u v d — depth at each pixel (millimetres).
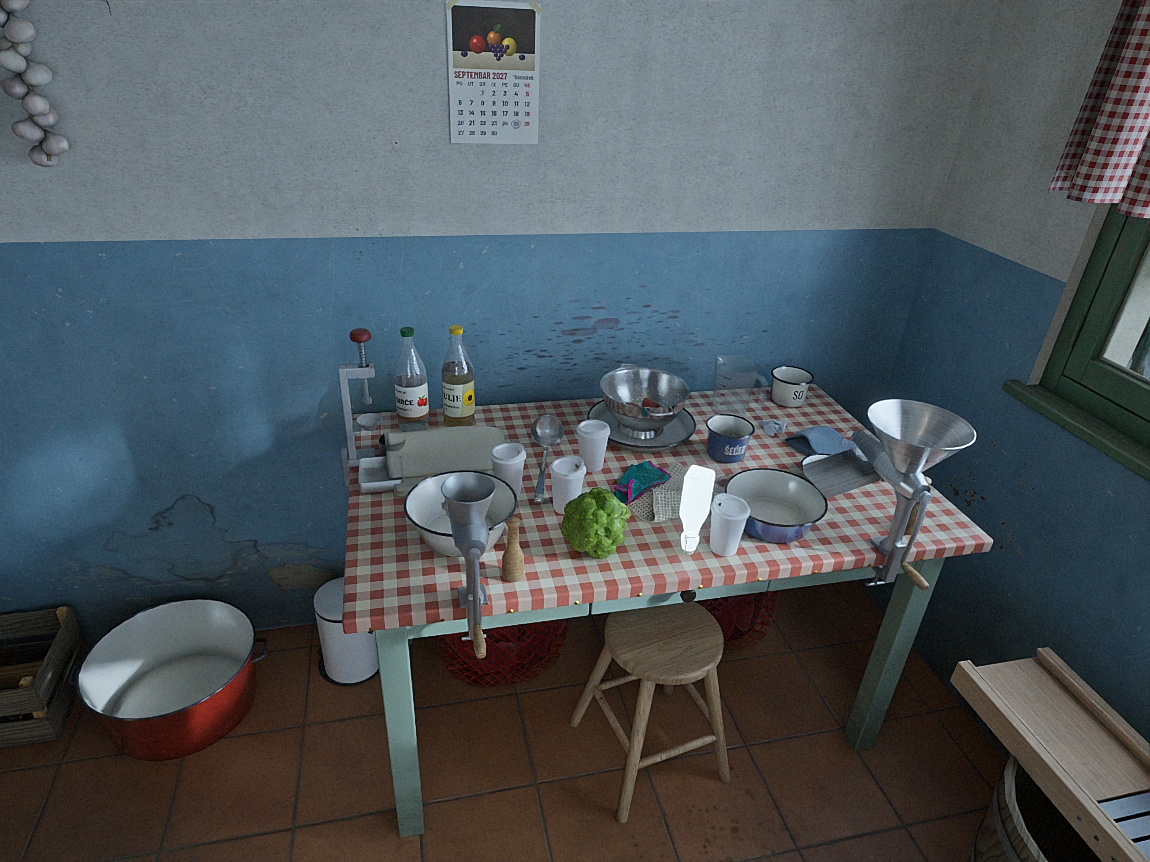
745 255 2085
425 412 1915
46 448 1906
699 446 1942
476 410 2057
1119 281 1668
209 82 1591
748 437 1846
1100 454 1708
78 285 1731
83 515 2021
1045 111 1782
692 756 2026
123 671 2107
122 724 1835
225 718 1977
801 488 1693
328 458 2104
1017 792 1583
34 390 1827
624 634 1798
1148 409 1626
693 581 1493
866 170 2040
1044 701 1568
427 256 1883
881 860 1798
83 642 2166
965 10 1882
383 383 2029
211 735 1963
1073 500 1787
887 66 1909
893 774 2006
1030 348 1876
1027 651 1957
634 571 1497
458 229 1867
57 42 1498
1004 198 1920
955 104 2003
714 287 2113
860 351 2344
